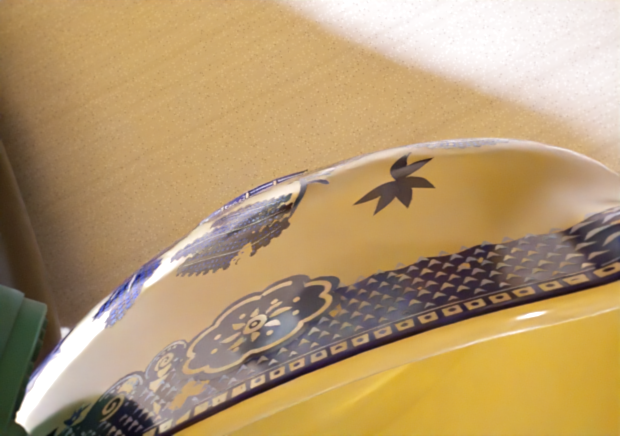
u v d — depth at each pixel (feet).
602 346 0.472
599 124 1.299
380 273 0.358
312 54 1.318
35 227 1.376
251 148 1.339
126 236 1.367
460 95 1.308
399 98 1.315
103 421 0.383
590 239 0.330
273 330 0.358
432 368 0.584
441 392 0.571
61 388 0.440
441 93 1.310
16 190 1.255
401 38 1.306
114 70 1.341
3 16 1.344
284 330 0.354
